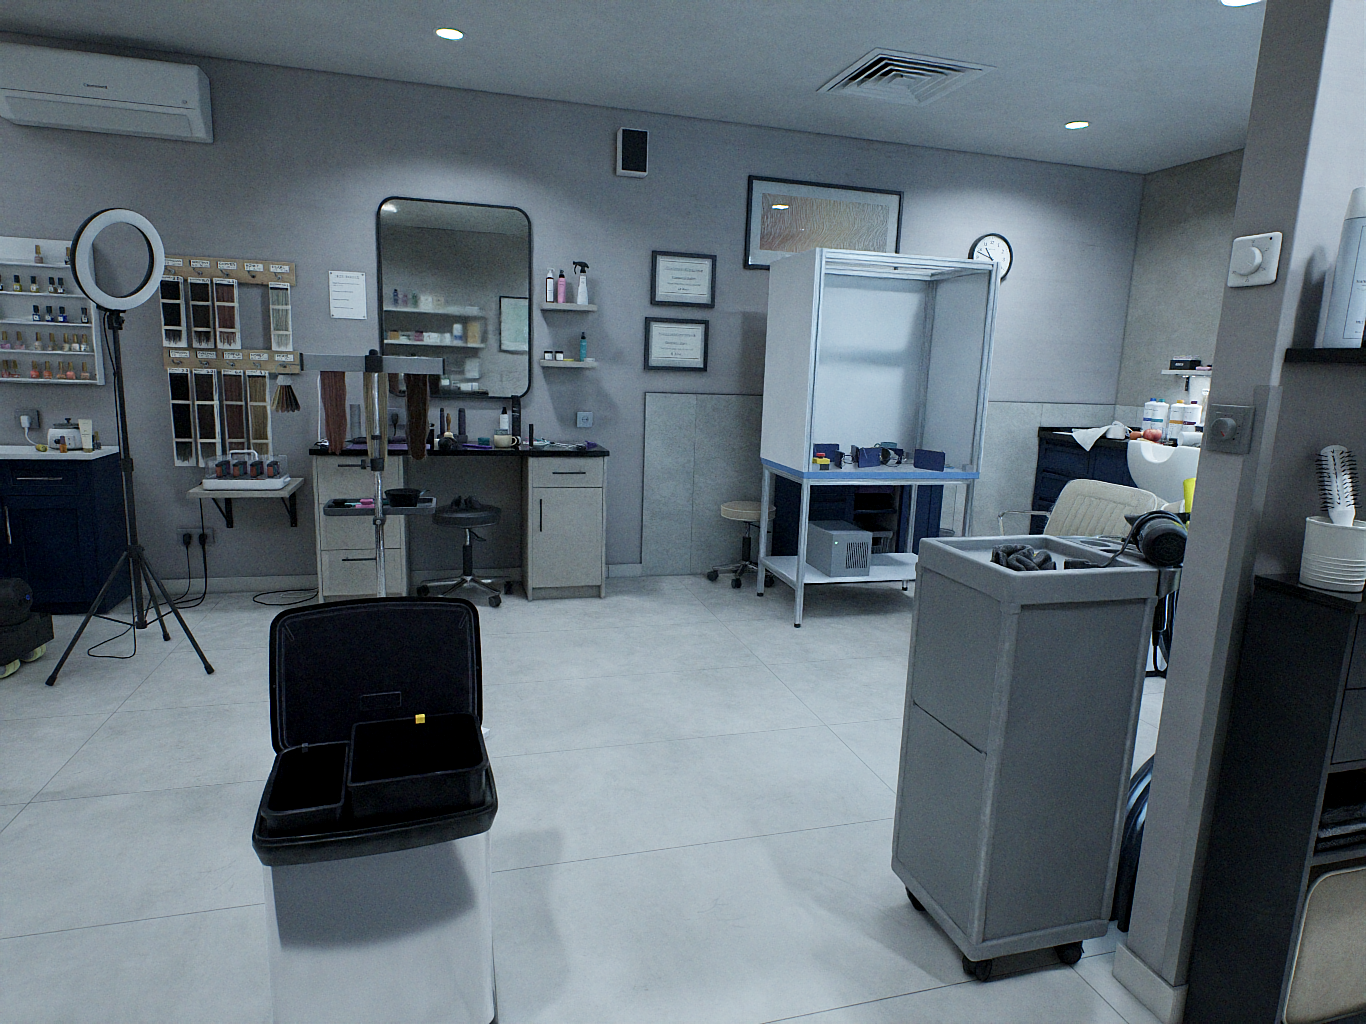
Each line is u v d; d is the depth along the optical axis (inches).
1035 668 61.34
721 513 185.75
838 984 66.13
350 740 61.12
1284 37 53.42
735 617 161.84
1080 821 65.44
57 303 148.95
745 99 161.73
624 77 151.75
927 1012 63.57
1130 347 213.89
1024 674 61.15
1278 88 53.86
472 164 164.43
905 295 174.78
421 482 171.38
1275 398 54.97
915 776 72.31
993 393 207.90
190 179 151.57
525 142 166.43
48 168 145.34
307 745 58.17
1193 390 195.92
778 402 162.32
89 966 65.14
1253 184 55.64
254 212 155.39
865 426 178.01
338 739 60.85
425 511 115.71
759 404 190.43
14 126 142.91
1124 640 63.27
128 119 142.25
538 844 83.72
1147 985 64.71
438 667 63.66
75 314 150.02
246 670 126.21
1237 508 57.10
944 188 193.91
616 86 156.86
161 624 135.04
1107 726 64.40
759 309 186.65
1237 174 184.13
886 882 79.57
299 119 154.67
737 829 87.75
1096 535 122.48
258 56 147.79
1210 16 117.72
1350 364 53.66
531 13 125.14
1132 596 62.28
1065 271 207.27
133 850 80.28
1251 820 57.35
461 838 53.64
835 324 171.97
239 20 131.87
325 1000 52.32
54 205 146.56
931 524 192.06
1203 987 61.26
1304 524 57.90
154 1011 60.97
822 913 74.69
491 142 164.66
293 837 49.69
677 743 107.14
